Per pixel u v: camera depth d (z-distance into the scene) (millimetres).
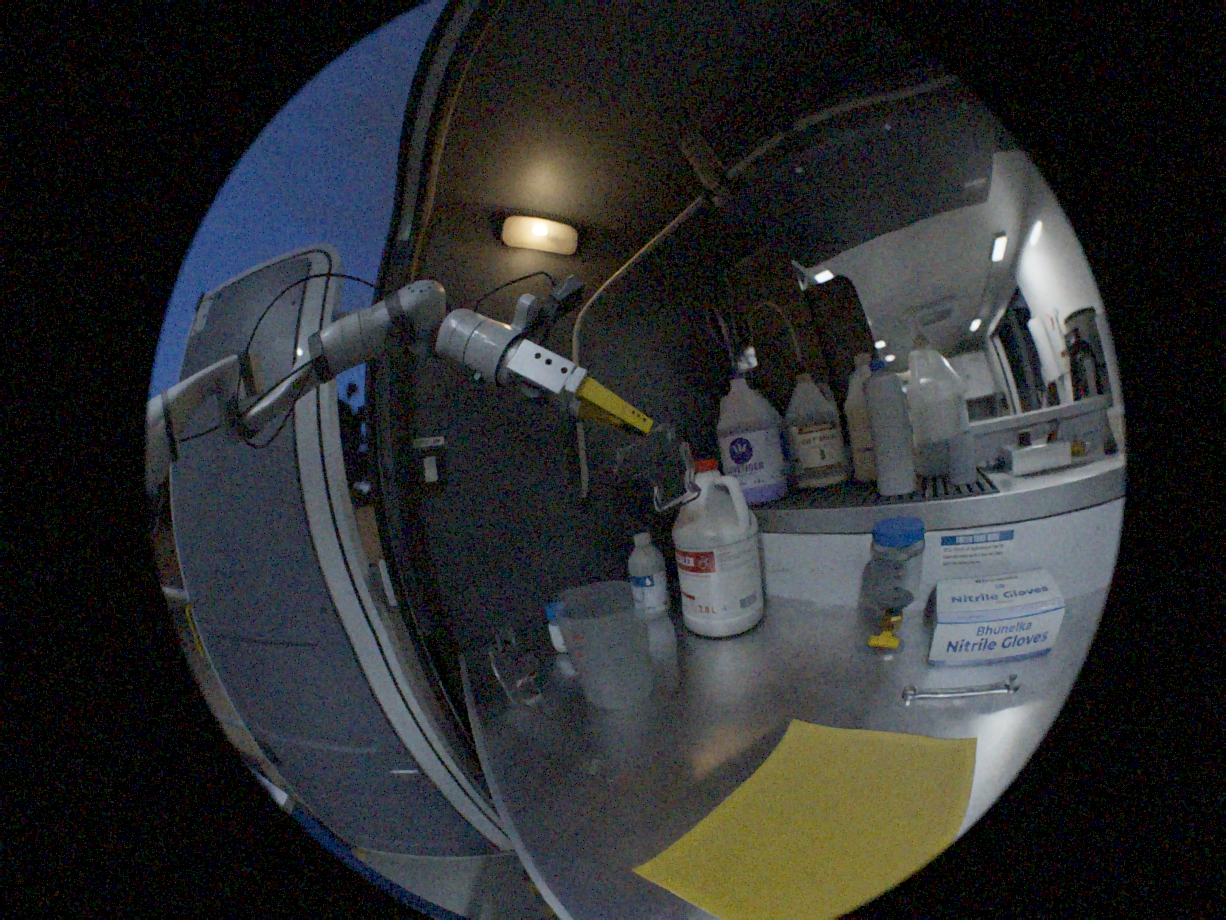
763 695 276
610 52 174
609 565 689
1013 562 158
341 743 236
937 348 1837
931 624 237
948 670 155
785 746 182
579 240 632
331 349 223
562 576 620
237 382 114
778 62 156
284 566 289
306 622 294
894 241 638
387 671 387
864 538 387
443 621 453
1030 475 206
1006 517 185
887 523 286
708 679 337
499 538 544
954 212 352
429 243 428
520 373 307
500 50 119
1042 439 198
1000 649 102
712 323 909
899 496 393
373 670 369
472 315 314
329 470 392
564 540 625
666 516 790
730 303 974
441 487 474
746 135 297
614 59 192
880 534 267
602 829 122
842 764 129
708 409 887
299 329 341
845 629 345
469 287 494
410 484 432
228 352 185
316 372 215
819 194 334
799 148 241
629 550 722
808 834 71
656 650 437
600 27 114
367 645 377
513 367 307
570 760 214
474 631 498
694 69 215
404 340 305
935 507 295
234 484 217
